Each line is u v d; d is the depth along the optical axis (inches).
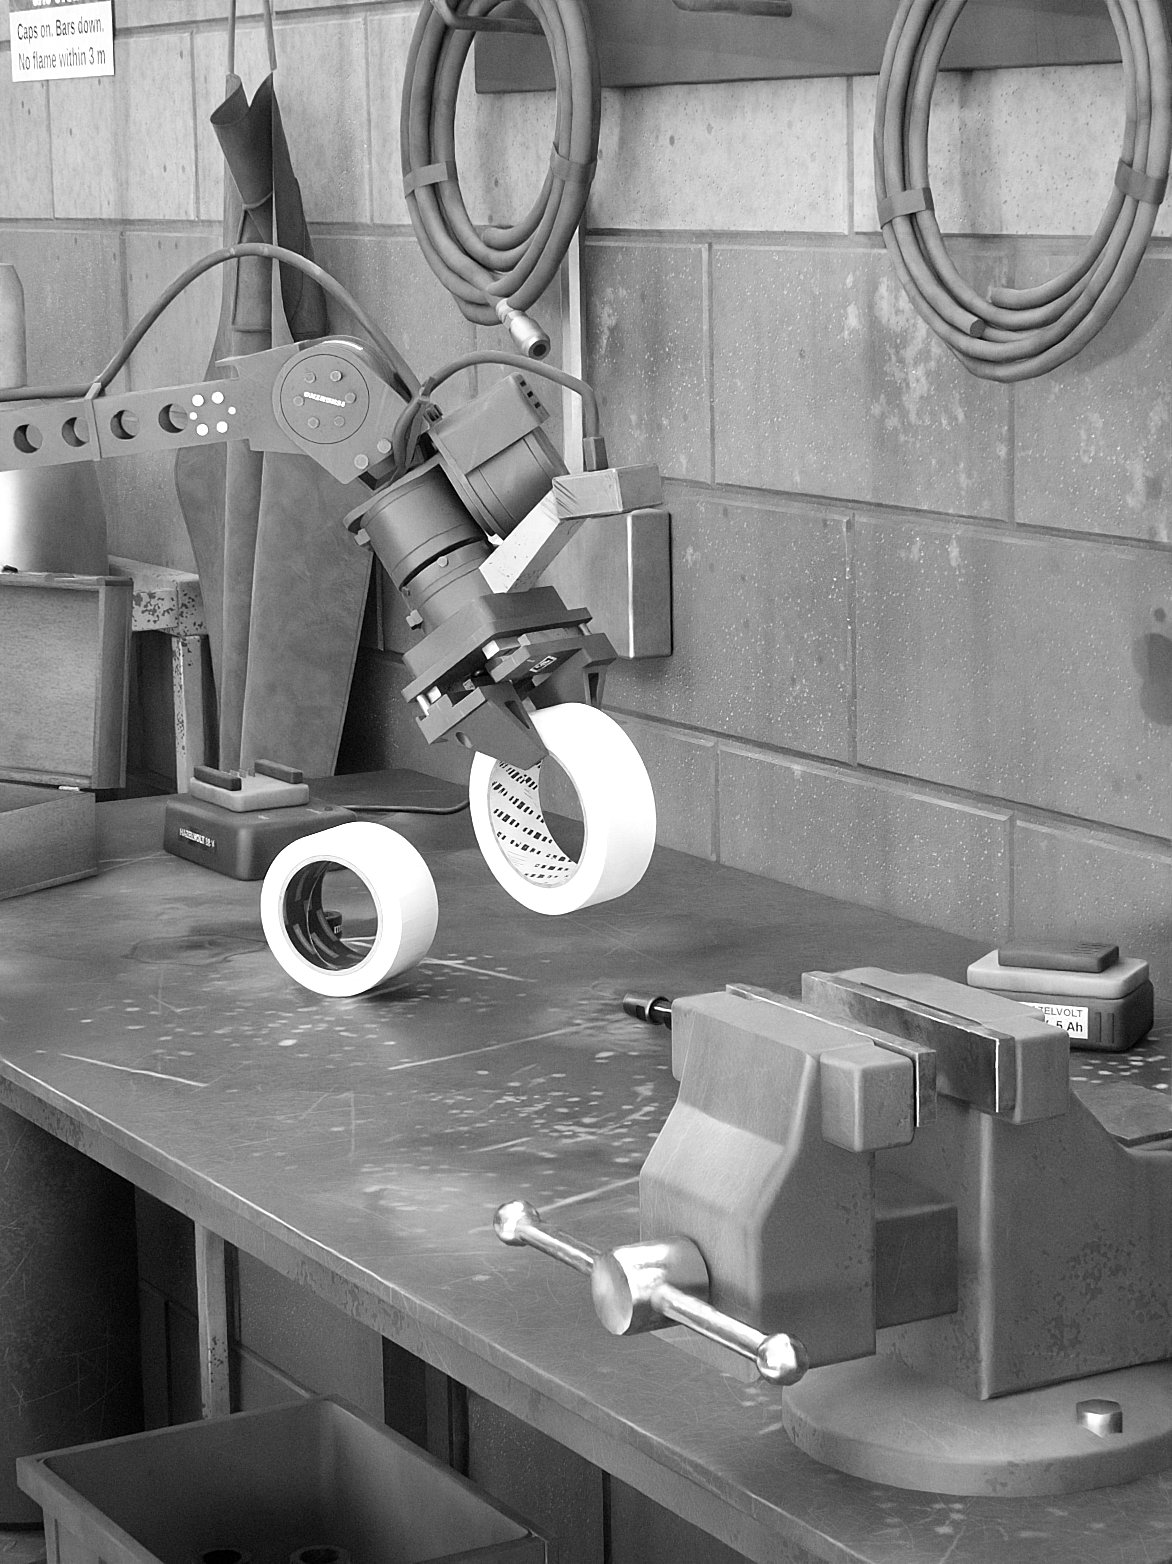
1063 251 96.43
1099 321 89.50
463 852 117.14
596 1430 69.31
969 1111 60.99
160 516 151.71
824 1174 59.21
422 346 129.17
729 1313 59.51
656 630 115.58
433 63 120.26
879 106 97.26
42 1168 150.17
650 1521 123.43
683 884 111.36
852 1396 62.44
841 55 103.03
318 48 134.21
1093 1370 62.62
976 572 101.13
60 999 97.68
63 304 158.87
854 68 102.53
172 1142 83.25
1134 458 94.50
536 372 74.58
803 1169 58.98
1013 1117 59.79
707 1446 63.08
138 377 152.29
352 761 137.84
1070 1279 62.03
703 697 114.80
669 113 112.92
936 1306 61.65
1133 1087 66.11
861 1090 58.05
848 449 106.16
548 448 77.14
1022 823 100.59
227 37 141.14
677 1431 63.85
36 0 157.77
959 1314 61.88
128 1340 154.48
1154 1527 59.00
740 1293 59.13
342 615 132.74
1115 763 96.51
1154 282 93.06
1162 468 93.53
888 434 104.29
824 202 105.91
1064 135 95.67
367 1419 121.62
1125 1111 64.48
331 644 132.97
